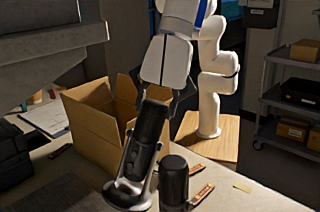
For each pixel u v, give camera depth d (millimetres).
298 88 2291
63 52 259
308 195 1911
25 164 806
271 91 2337
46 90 1483
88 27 254
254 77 2686
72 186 732
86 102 950
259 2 2292
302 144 2210
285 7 2340
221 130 1340
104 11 2490
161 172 507
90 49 2789
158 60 565
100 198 689
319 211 1782
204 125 1269
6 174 771
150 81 575
